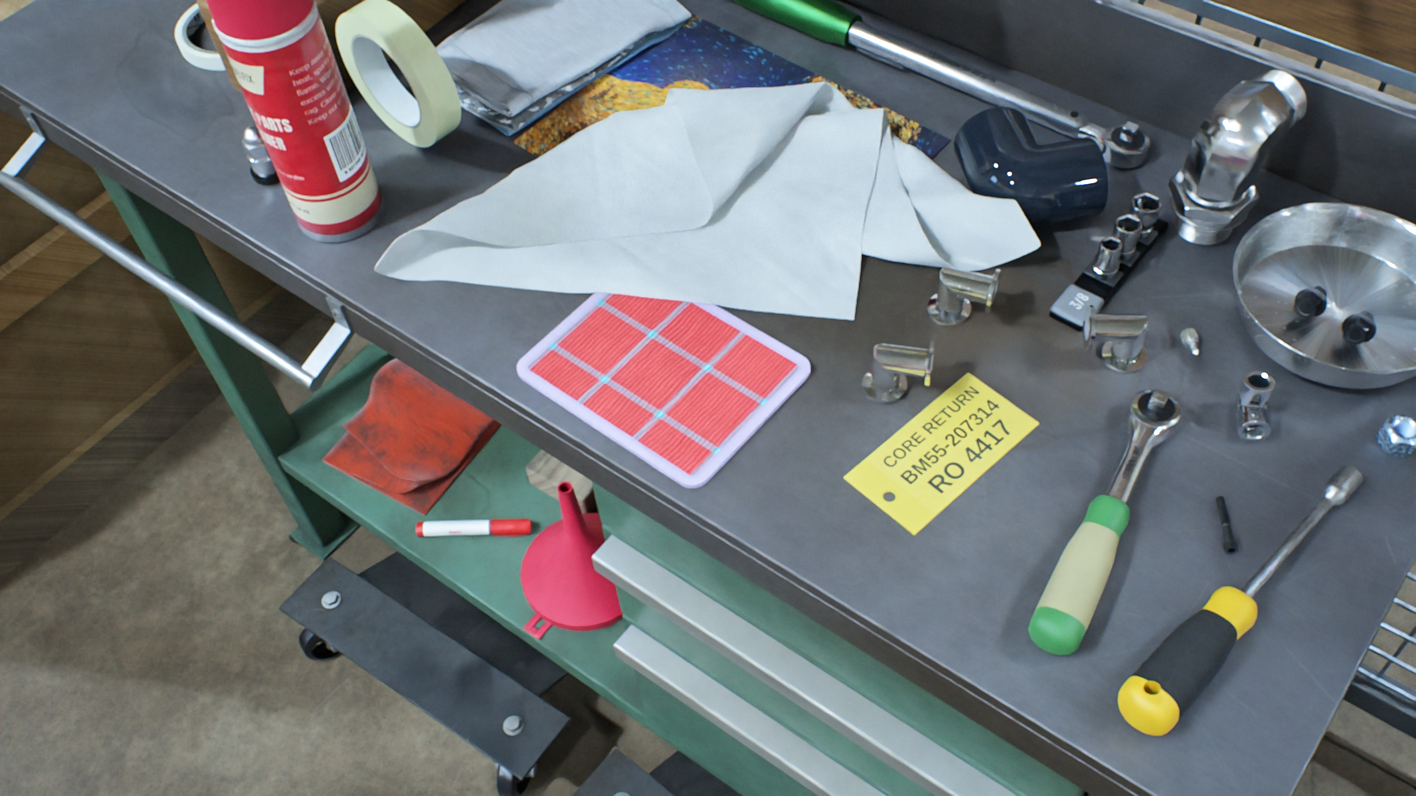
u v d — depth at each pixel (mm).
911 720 961
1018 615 788
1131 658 768
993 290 888
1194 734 739
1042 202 939
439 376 960
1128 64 1010
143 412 1910
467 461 1650
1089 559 779
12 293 1622
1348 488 812
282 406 1634
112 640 1777
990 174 948
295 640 1762
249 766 1659
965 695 779
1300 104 894
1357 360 873
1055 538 819
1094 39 1014
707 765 1363
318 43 887
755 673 1018
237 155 1071
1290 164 981
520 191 1013
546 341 930
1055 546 815
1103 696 755
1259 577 778
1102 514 802
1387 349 877
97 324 1772
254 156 1028
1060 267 952
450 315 956
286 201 1036
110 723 1704
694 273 962
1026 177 935
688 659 1179
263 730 1687
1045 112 1025
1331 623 775
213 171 1061
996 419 873
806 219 983
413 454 1651
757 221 988
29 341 1697
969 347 913
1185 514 824
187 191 1049
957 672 769
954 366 903
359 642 1638
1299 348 882
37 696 1733
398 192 1036
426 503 1614
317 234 1001
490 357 930
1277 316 899
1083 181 936
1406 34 861
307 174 949
